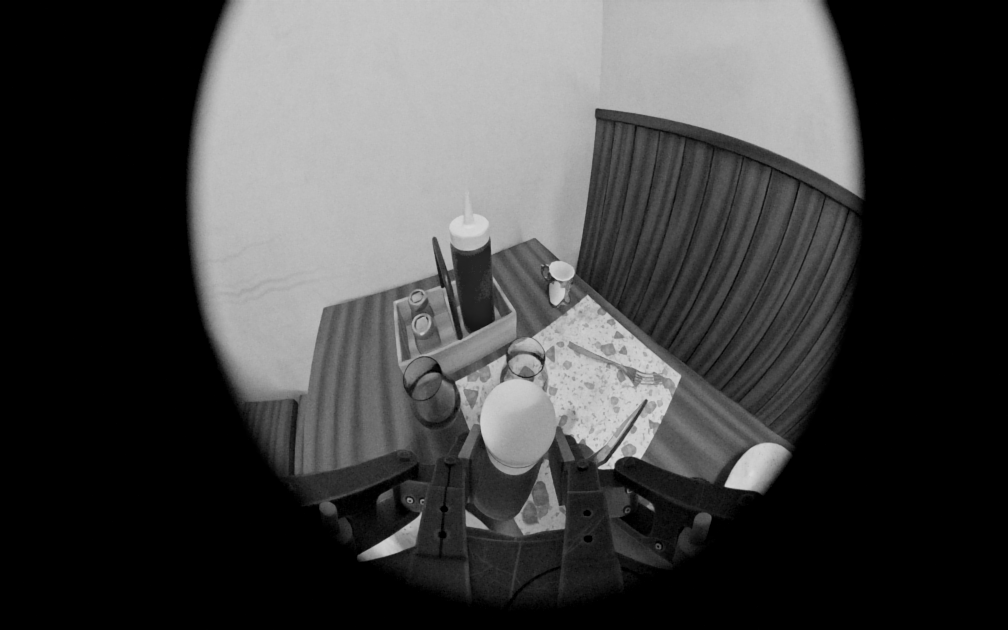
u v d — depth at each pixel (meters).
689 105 0.443
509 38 0.454
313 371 0.173
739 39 0.260
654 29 0.473
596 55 0.658
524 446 0.060
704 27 0.337
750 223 0.316
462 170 0.488
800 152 0.172
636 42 0.541
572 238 0.874
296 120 0.214
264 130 0.163
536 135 0.597
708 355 0.409
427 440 0.172
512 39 0.460
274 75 0.153
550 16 0.500
